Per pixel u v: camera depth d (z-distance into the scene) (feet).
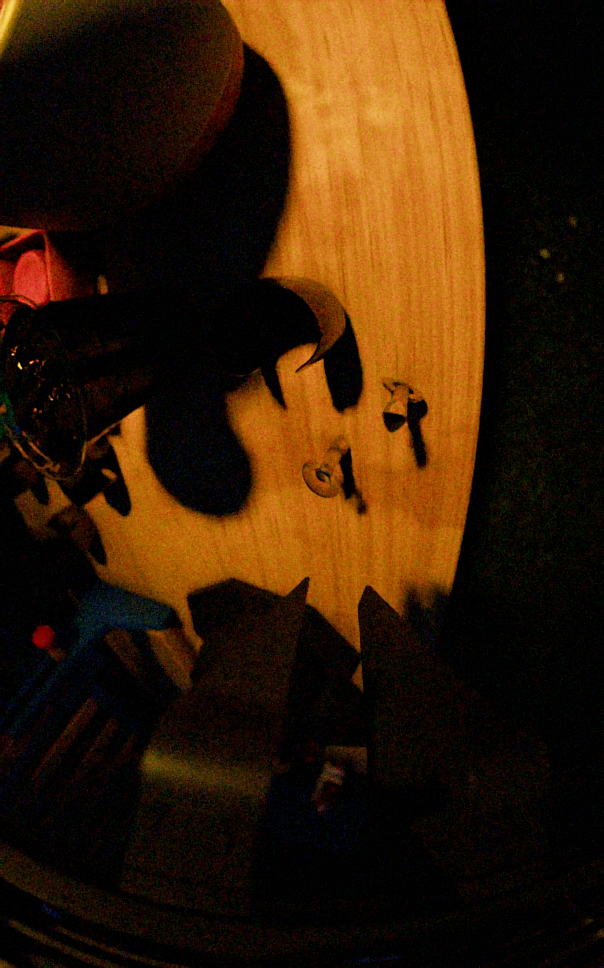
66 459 0.511
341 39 0.302
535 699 4.101
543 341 2.035
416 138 0.394
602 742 4.348
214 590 1.149
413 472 0.727
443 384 0.614
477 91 1.192
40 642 1.039
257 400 0.756
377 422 0.696
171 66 0.220
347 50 0.316
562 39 0.693
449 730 0.180
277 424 0.772
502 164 1.496
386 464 0.738
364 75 0.343
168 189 0.443
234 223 0.564
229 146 0.476
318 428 0.746
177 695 2.193
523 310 1.983
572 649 3.365
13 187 0.248
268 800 3.921
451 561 0.813
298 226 0.539
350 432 0.727
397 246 0.511
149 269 0.661
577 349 1.960
